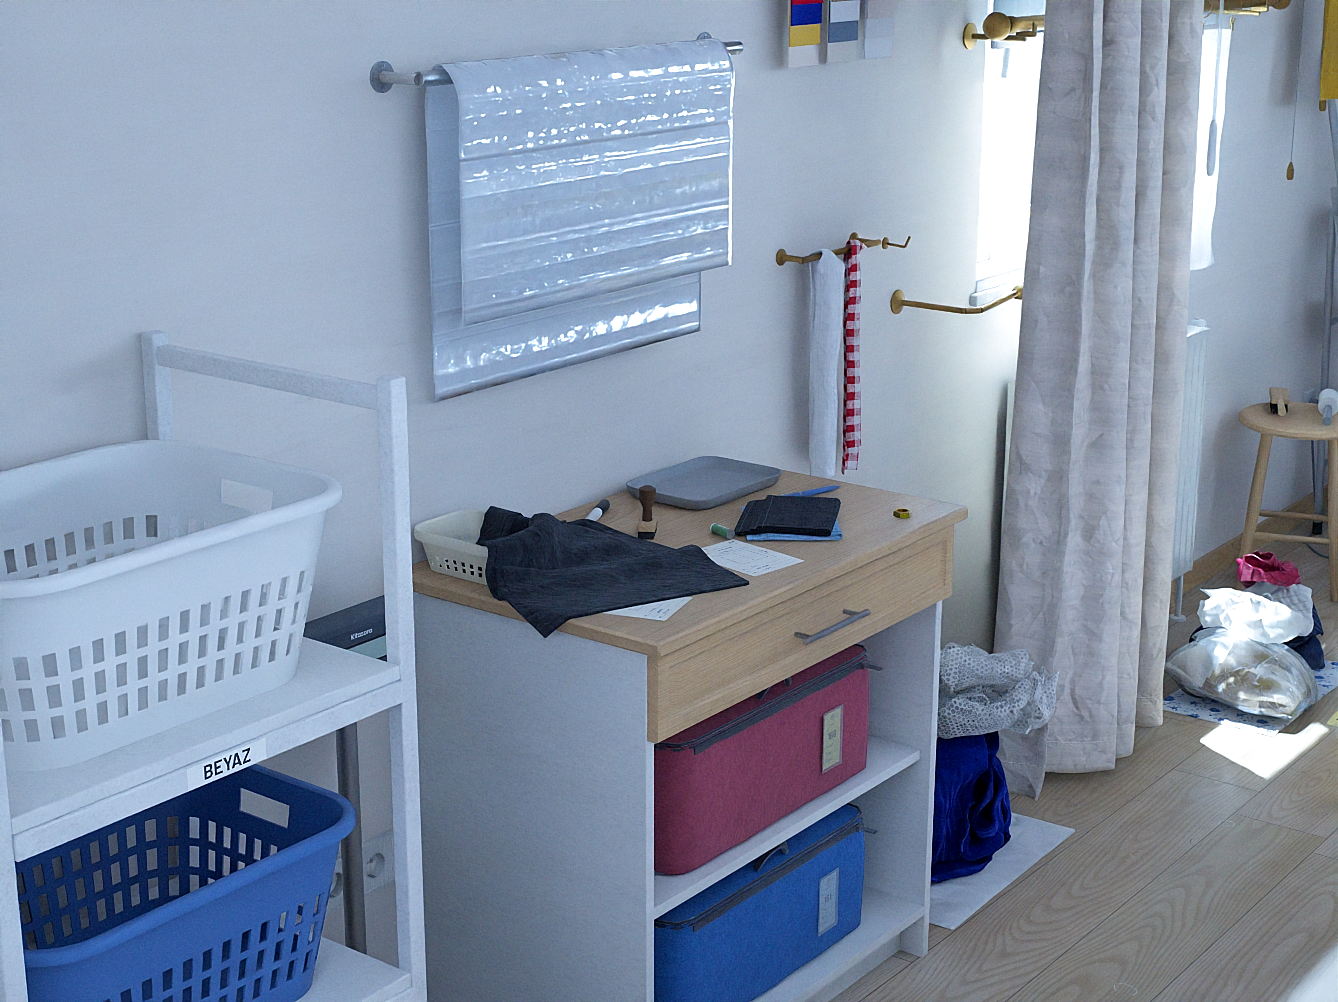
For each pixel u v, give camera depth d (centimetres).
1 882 207.4
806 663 312.3
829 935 343.3
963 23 413.2
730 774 311.3
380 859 319.2
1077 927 373.5
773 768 320.5
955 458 440.7
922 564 335.3
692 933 311.5
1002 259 454.8
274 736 233.5
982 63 421.7
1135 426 422.6
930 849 358.3
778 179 372.1
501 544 298.4
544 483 335.1
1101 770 433.1
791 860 330.6
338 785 293.3
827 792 336.6
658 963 311.7
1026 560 410.2
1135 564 430.4
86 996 223.9
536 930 307.7
